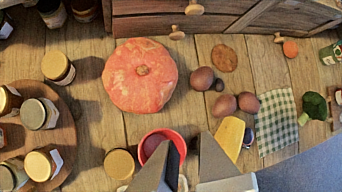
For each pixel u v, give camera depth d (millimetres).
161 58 481
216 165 100
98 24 549
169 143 133
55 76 409
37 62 496
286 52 662
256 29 612
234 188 79
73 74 486
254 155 614
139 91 456
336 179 1527
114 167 454
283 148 645
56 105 460
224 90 613
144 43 482
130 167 463
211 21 525
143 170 116
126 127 537
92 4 485
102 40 547
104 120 526
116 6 381
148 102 467
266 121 636
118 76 452
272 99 651
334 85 726
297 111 677
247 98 567
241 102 576
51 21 467
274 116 647
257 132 623
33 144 433
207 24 543
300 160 1408
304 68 712
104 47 546
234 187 79
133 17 445
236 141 397
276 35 650
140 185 105
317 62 740
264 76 654
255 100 568
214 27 570
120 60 462
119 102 464
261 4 437
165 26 524
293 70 693
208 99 597
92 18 527
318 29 622
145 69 451
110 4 409
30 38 496
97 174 504
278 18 544
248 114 623
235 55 626
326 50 694
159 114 561
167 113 566
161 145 133
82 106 516
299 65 705
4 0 227
